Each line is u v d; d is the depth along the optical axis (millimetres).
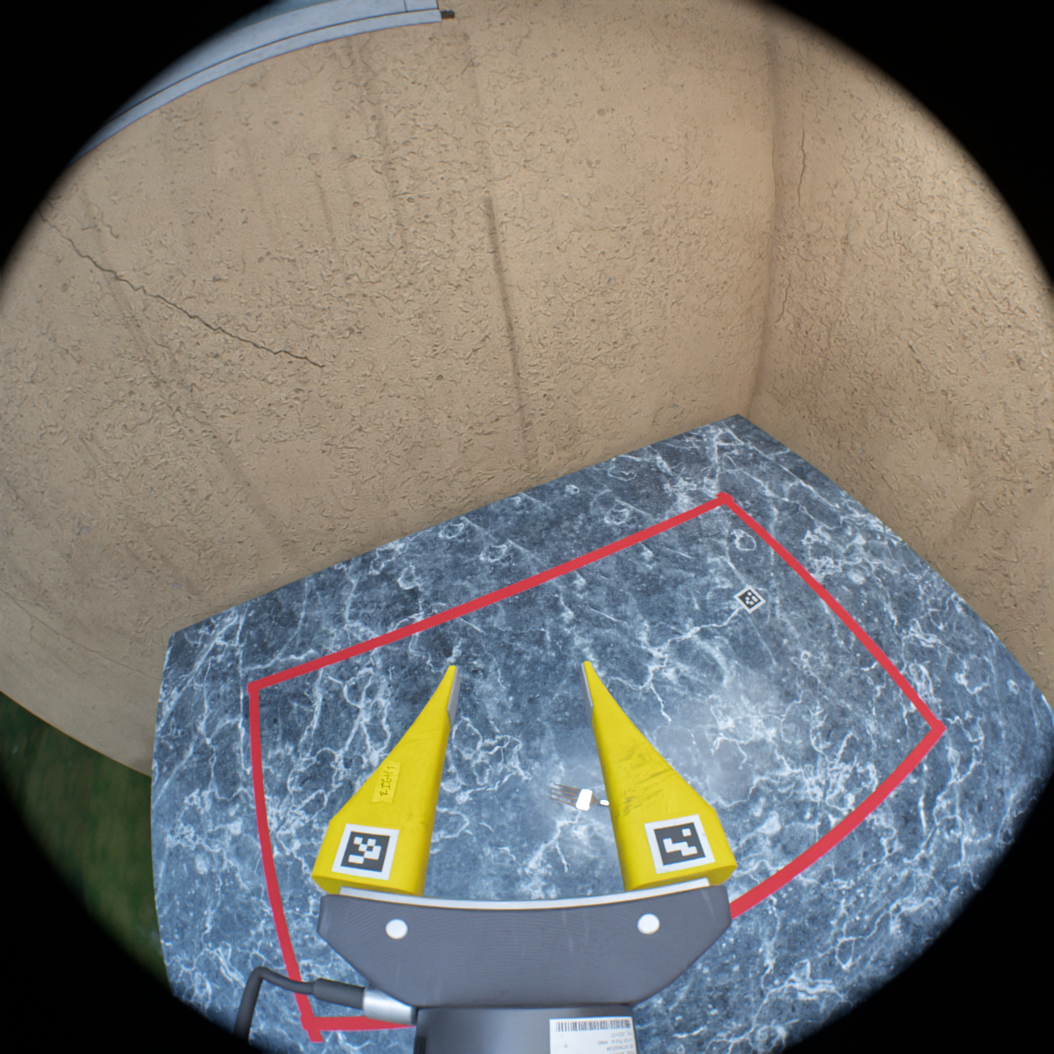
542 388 835
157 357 483
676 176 601
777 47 378
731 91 476
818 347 797
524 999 53
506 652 644
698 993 253
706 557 715
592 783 481
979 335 398
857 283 611
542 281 681
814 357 822
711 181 622
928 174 322
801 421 950
